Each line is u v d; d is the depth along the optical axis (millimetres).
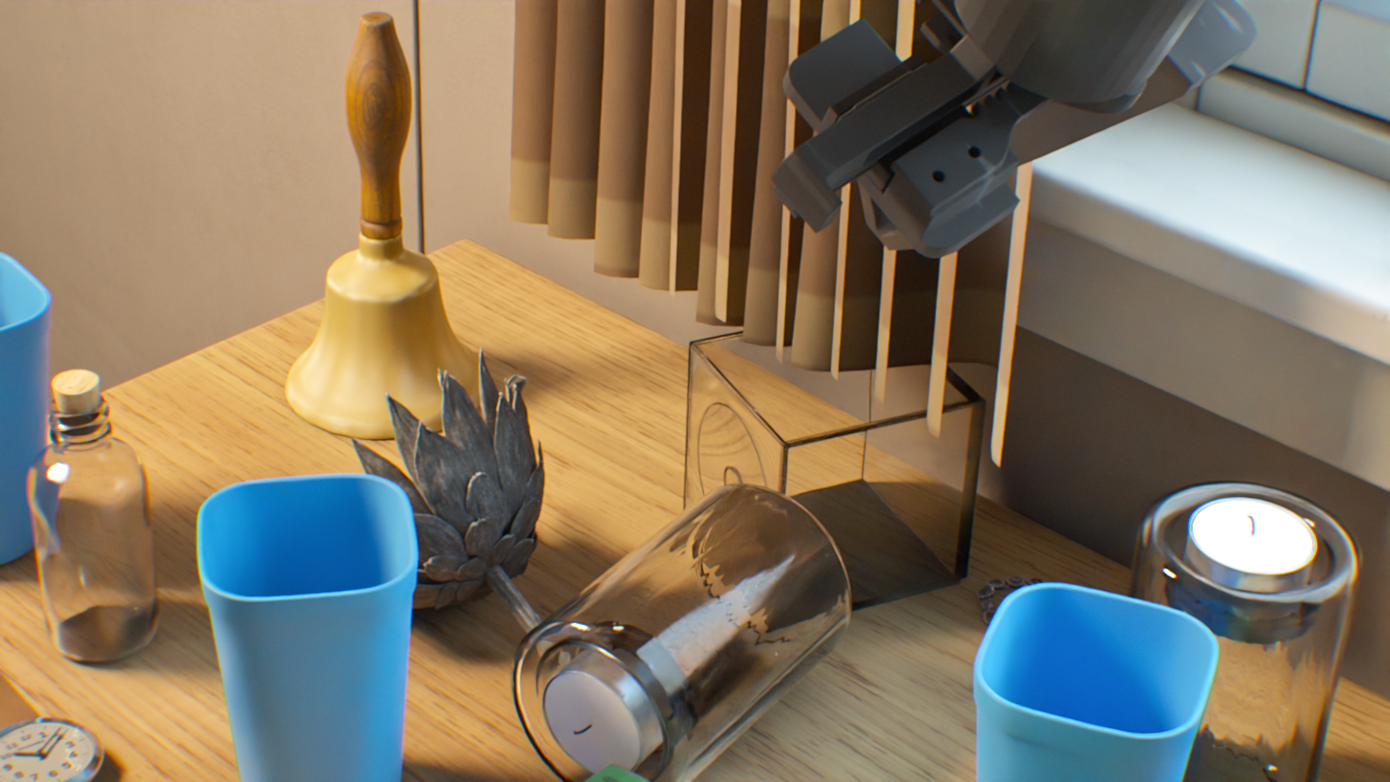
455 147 1094
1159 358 836
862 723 796
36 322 811
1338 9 823
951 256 772
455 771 768
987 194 580
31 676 801
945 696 810
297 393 953
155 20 1234
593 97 878
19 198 1407
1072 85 562
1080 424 889
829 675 818
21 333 808
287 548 738
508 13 1035
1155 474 872
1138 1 530
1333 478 817
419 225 1131
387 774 731
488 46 1052
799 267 837
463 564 803
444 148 1100
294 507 733
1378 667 831
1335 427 794
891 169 568
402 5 1080
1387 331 743
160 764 765
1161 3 532
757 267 837
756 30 810
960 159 567
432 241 1132
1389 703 814
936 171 564
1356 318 749
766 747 784
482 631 833
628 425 954
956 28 571
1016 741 651
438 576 802
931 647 834
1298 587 707
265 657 688
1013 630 693
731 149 824
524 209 917
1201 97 867
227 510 724
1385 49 815
